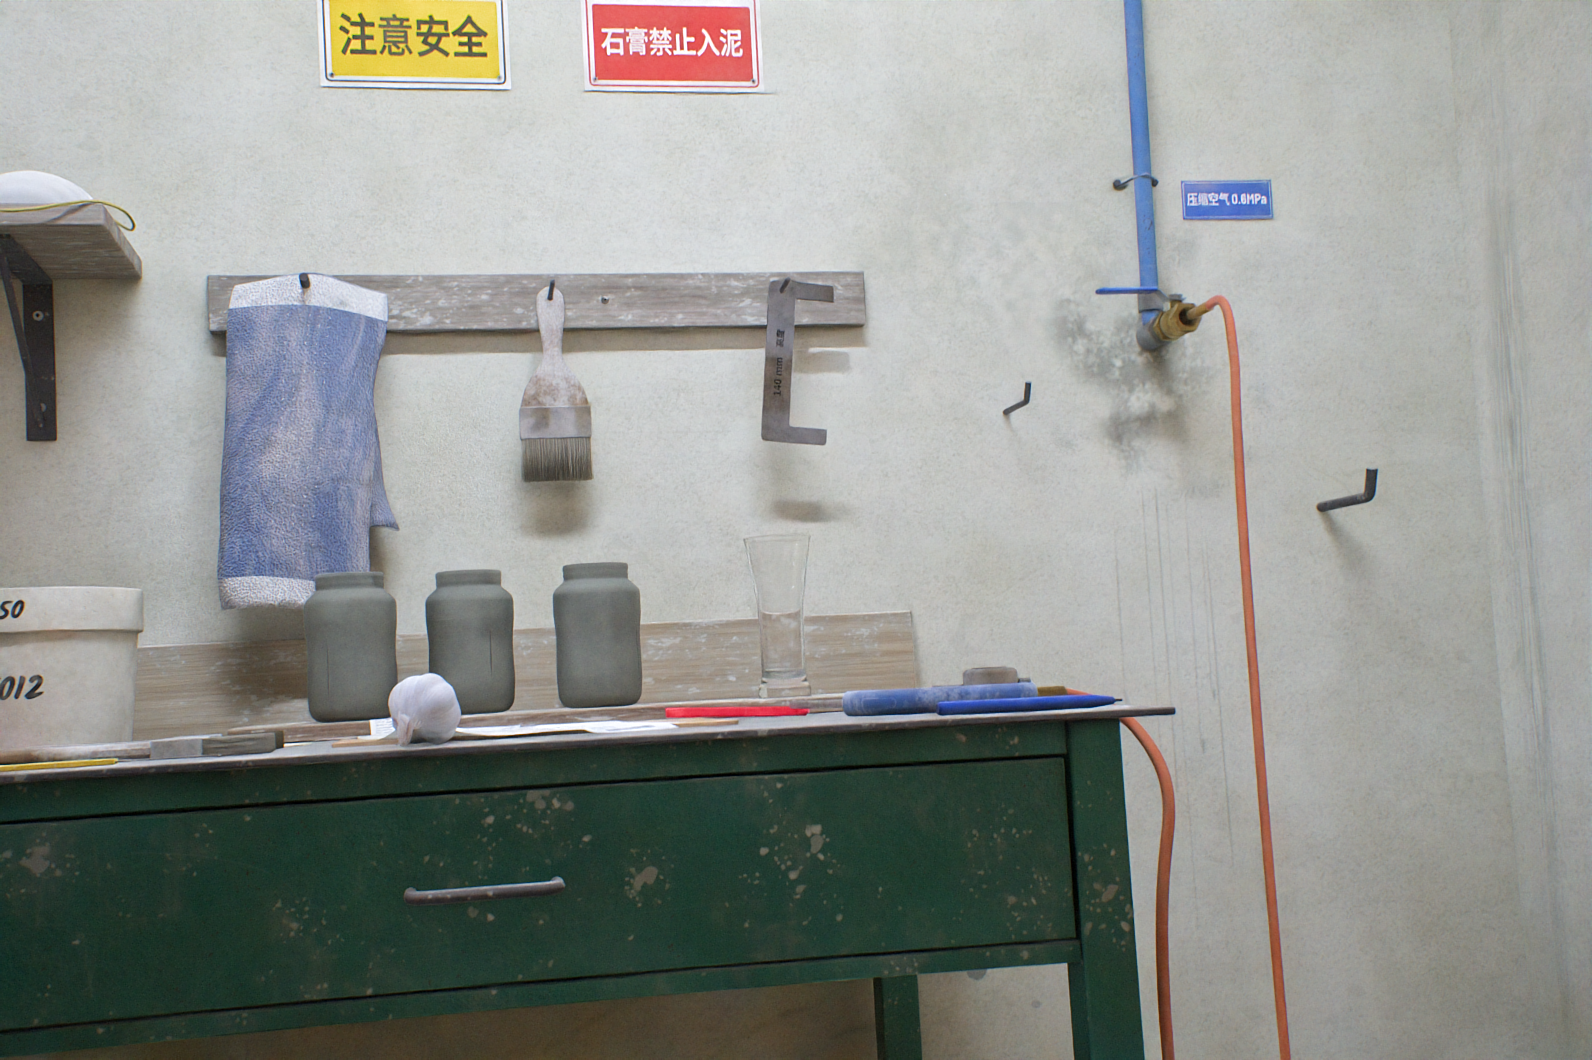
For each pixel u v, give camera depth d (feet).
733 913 4.119
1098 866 4.281
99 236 5.687
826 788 4.182
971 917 4.216
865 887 4.178
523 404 6.356
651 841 4.100
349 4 6.479
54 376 6.179
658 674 6.378
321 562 6.037
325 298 6.177
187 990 3.900
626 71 6.637
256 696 6.132
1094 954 4.260
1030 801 4.266
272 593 5.979
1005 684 4.746
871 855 4.187
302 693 6.159
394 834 4.002
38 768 3.945
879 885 4.184
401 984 3.978
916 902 4.196
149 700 6.071
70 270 6.101
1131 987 4.269
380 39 6.487
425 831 4.014
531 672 6.300
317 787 3.992
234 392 6.078
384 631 5.555
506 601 5.735
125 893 3.895
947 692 4.682
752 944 4.120
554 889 3.944
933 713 4.671
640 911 4.082
